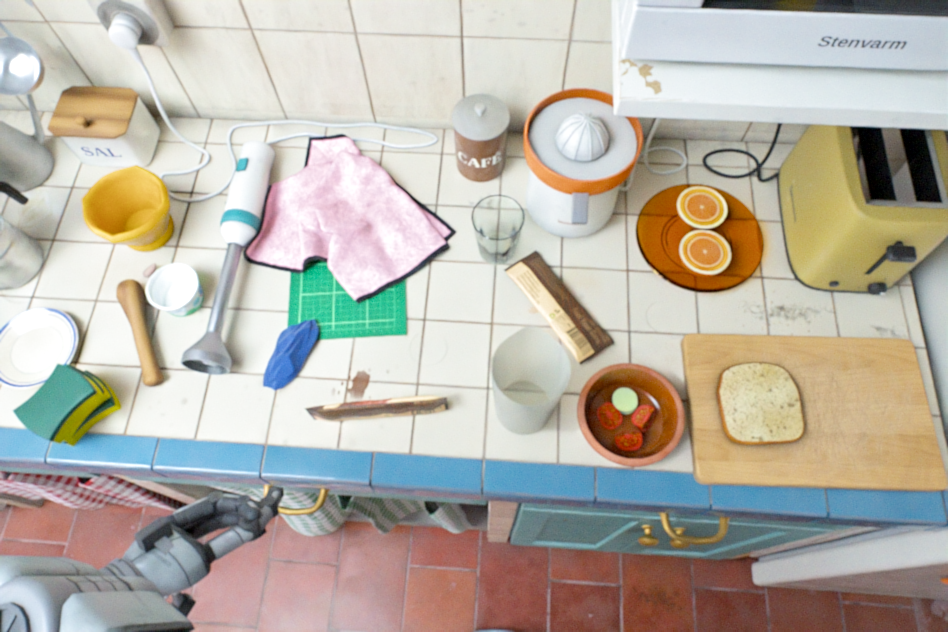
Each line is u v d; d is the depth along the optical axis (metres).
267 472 0.921
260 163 1.071
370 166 1.070
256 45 1.013
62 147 1.151
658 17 0.468
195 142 1.151
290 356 0.960
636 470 0.911
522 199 1.089
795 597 1.649
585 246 1.052
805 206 0.971
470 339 0.993
